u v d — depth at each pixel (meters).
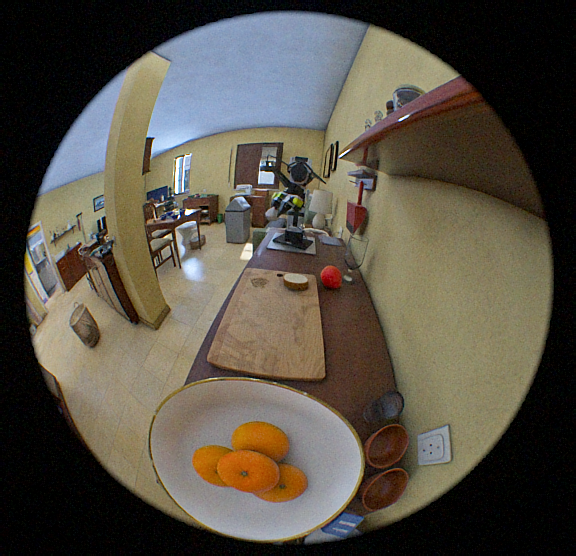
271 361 0.306
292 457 0.117
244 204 2.641
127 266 0.757
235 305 0.429
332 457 0.100
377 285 0.526
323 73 0.479
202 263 2.247
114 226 0.564
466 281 0.137
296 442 0.140
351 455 0.086
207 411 0.151
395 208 0.408
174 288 1.702
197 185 3.548
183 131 1.793
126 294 0.954
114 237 0.608
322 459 0.104
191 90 0.497
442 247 0.209
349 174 0.721
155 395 0.626
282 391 0.172
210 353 0.296
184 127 1.601
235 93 0.903
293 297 0.483
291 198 0.523
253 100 1.208
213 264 2.250
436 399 0.120
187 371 0.929
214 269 2.145
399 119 0.070
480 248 0.099
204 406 0.151
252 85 0.764
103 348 0.621
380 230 0.528
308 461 0.106
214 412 0.156
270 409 0.177
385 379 0.280
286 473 0.067
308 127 2.500
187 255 2.418
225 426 0.148
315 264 0.703
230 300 0.445
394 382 0.282
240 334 0.353
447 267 0.194
